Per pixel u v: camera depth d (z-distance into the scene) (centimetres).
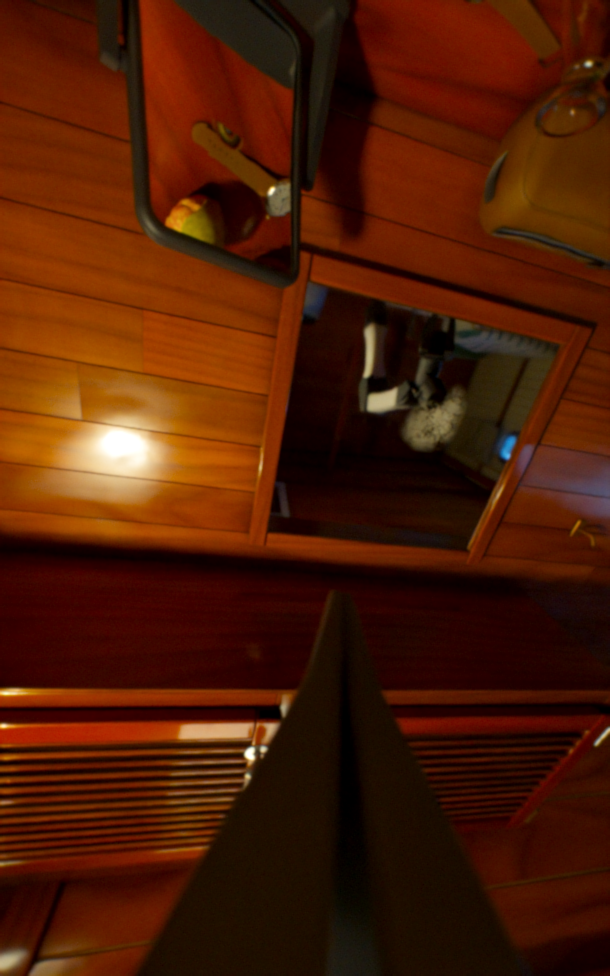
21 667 38.6
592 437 61.8
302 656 47.4
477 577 73.5
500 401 55.2
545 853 67.5
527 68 31.4
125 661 41.7
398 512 62.1
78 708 38.8
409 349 49.8
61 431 49.5
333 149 39.9
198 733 40.4
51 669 39.0
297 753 5.1
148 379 48.0
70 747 66.0
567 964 54.8
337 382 50.5
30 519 54.7
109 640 44.0
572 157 32.2
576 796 77.8
